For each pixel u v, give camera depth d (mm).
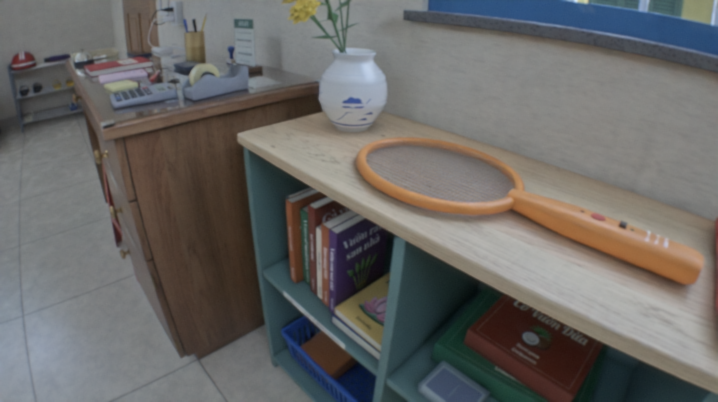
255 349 994
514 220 425
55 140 2471
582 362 449
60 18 2815
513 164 579
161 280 785
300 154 606
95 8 3018
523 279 327
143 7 2181
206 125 772
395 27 775
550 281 321
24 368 773
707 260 313
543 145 595
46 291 1089
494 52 625
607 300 287
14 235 1358
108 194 1284
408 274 469
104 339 949
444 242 389
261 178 730
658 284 294
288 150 620
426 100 763
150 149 696
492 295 658
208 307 902
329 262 644
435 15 668
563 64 538
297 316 936
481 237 395
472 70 667
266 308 844
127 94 753
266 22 1134
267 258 801
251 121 850
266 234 780
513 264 349
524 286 318
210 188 820
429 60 733
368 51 711
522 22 549
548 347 487
